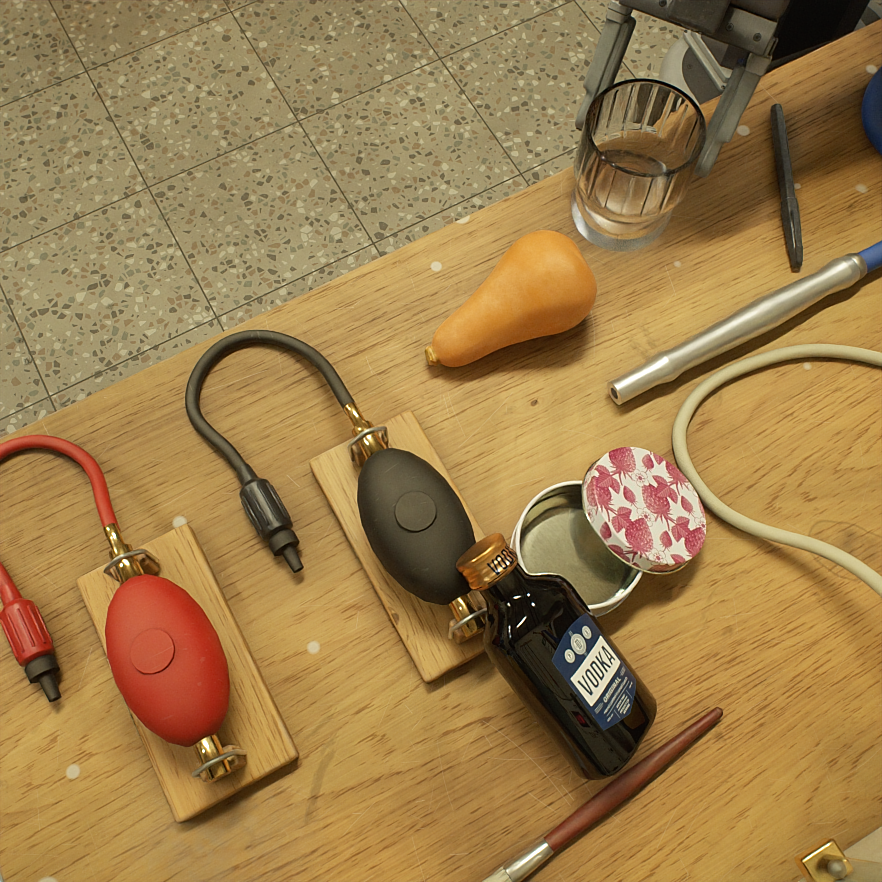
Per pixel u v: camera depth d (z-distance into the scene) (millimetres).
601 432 604
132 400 613
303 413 609
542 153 1649
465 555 503
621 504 544
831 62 711
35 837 519
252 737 525
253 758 521
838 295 640
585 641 496
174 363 622
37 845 518
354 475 579
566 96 1693
